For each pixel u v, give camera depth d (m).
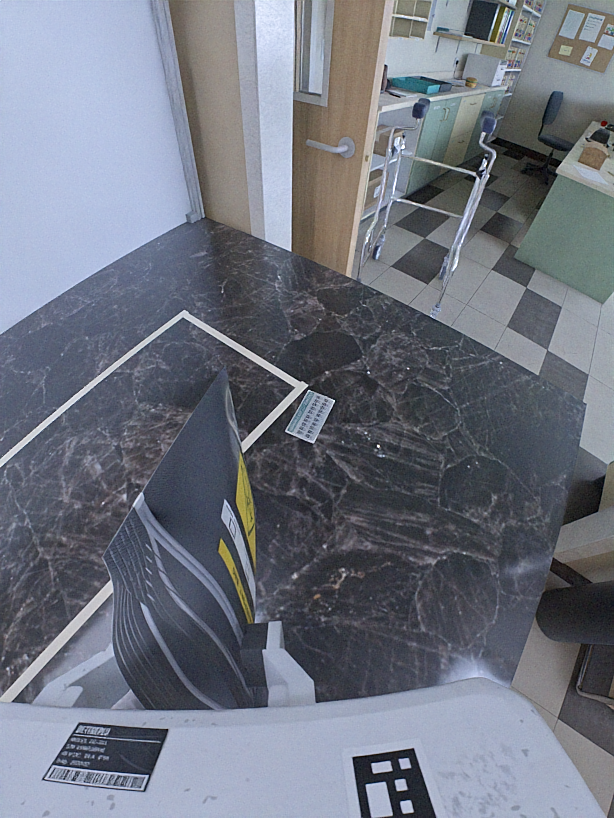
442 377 0.708
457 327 1.984
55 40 0.488
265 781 0.056
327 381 0.683
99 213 0.774
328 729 0.067
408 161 2.594
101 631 0.416
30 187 0.609
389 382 0.691
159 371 0.675
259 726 0.069
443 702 0.072
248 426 0.616
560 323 2.106
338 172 1.037
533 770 0.052
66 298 0.794
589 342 2.026
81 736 0.063
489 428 0.644
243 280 0.852
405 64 2.360
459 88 2.628
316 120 0.950
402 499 0.556
